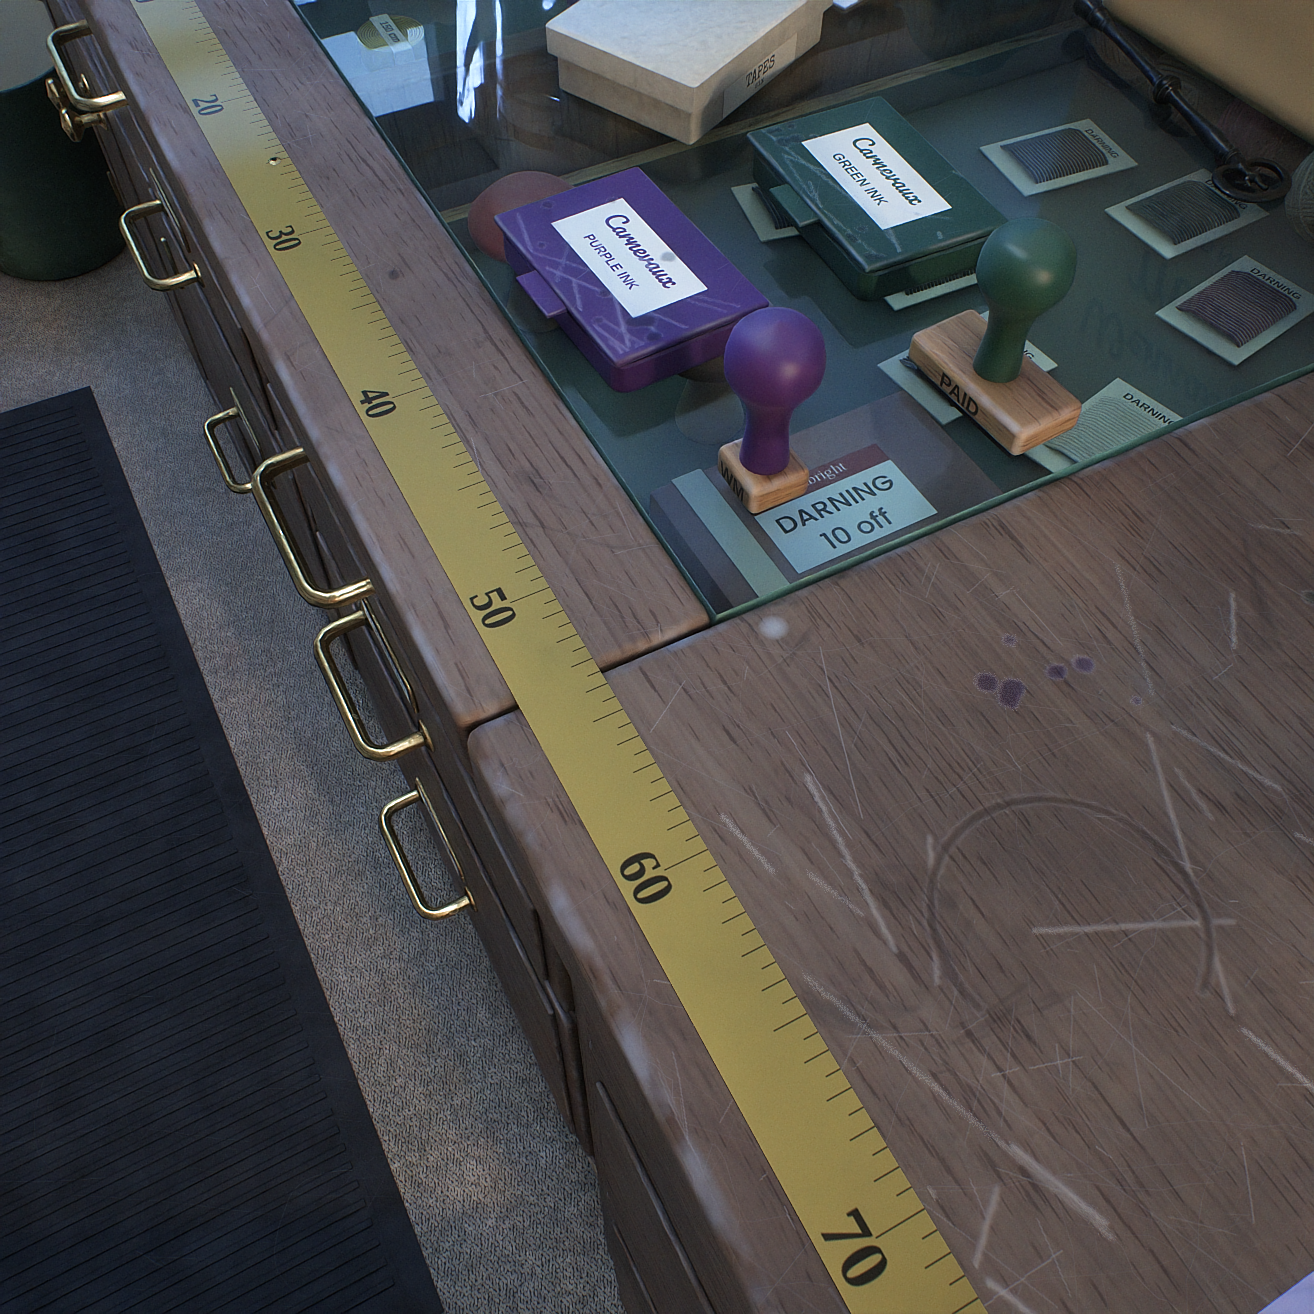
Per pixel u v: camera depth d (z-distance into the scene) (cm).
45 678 146.8
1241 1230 28.2
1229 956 31.9
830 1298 27.3
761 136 49.2
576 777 34.7
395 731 82.8
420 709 60.4
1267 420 43.0
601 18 52.0
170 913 130.1
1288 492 41.1
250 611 153.2
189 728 143.0
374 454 41.8
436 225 48.9
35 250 183.2
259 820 136.8
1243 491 41.1
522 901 52.1
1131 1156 29.1
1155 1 55.7
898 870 33.2
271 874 132.9
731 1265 28.1
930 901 32.7
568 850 33.5
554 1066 70.0
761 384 35.4
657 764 35.0
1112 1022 30.9
